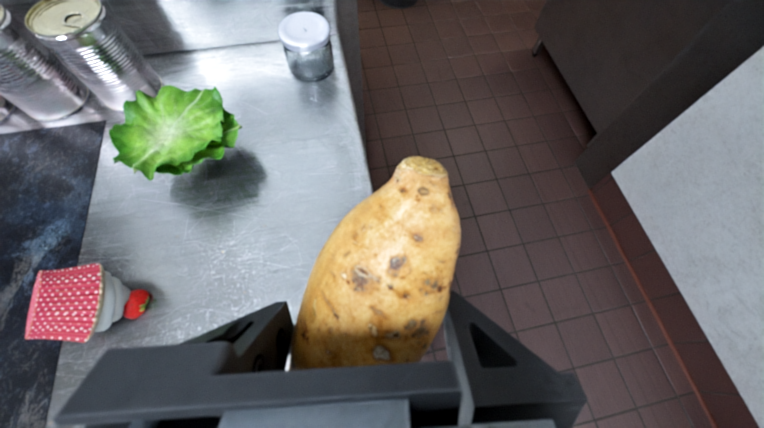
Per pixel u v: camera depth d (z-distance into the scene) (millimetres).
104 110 428
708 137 949
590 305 1238
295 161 405
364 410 69
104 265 341
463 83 1713
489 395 93
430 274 104
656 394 1114
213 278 339
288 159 406
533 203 1418
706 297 1035
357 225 108
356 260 104
